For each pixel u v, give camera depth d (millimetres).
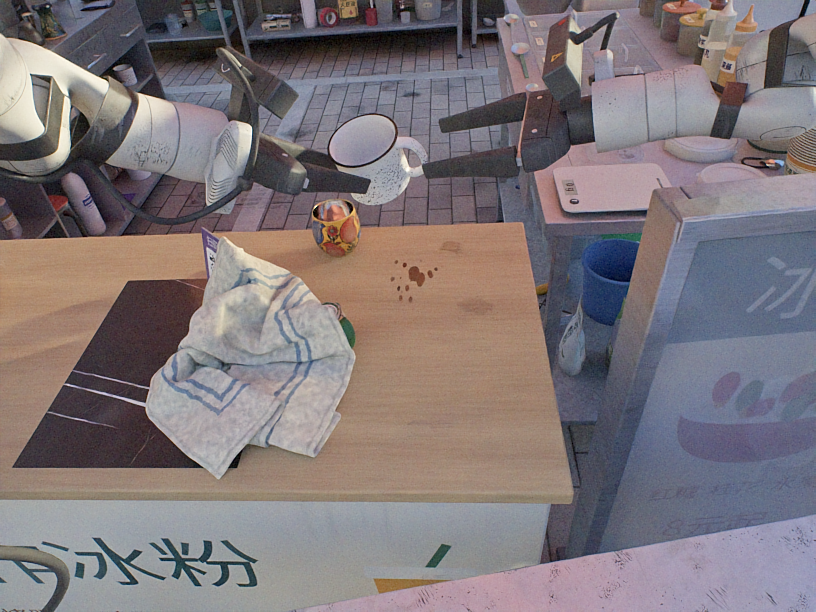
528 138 624
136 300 984
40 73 468
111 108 507
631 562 623
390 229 1083
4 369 886
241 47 4789
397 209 2794
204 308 818
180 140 551
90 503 776
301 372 826
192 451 727
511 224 1064
